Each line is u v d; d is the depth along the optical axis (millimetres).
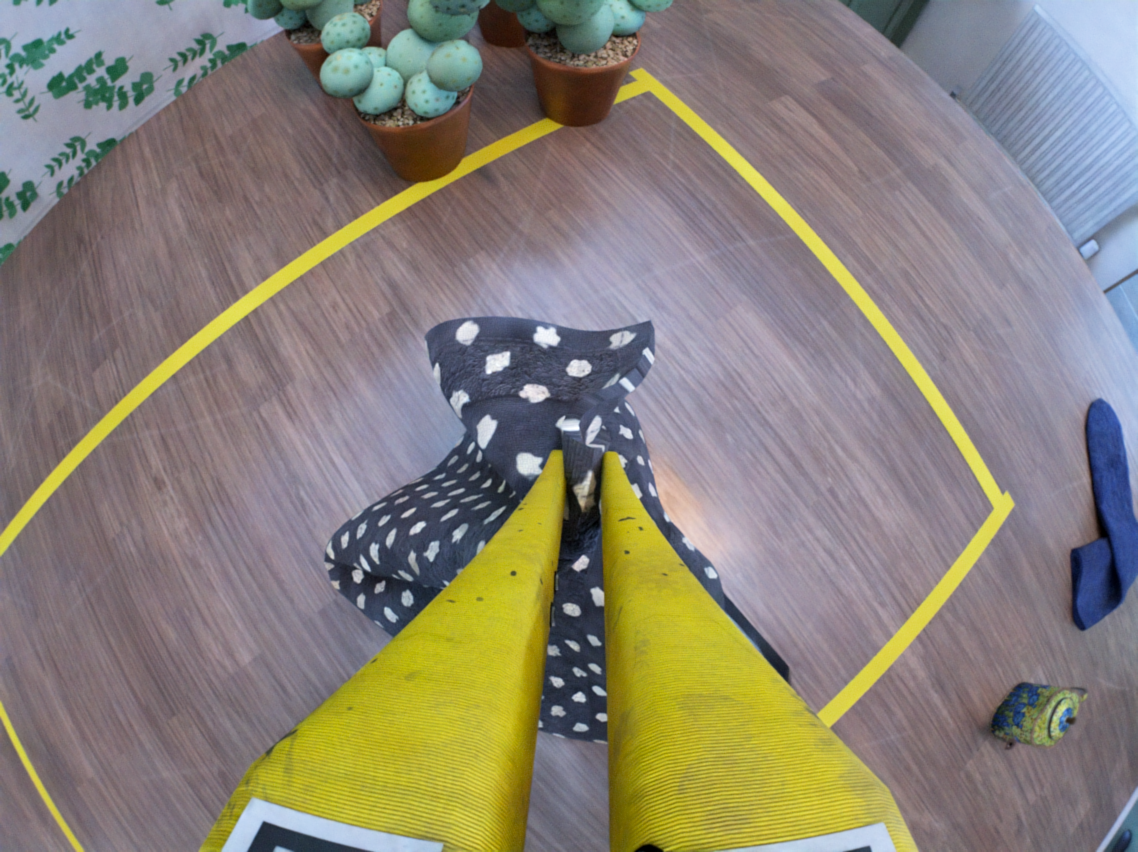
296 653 293
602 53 327
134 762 256
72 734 252
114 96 329
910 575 328
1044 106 1078
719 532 328
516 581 63
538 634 58
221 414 324
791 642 314
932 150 428
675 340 355
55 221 354
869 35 472
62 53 237
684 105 408
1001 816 280
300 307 345
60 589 281
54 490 298
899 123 432
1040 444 360
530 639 54
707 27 442
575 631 240
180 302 341
